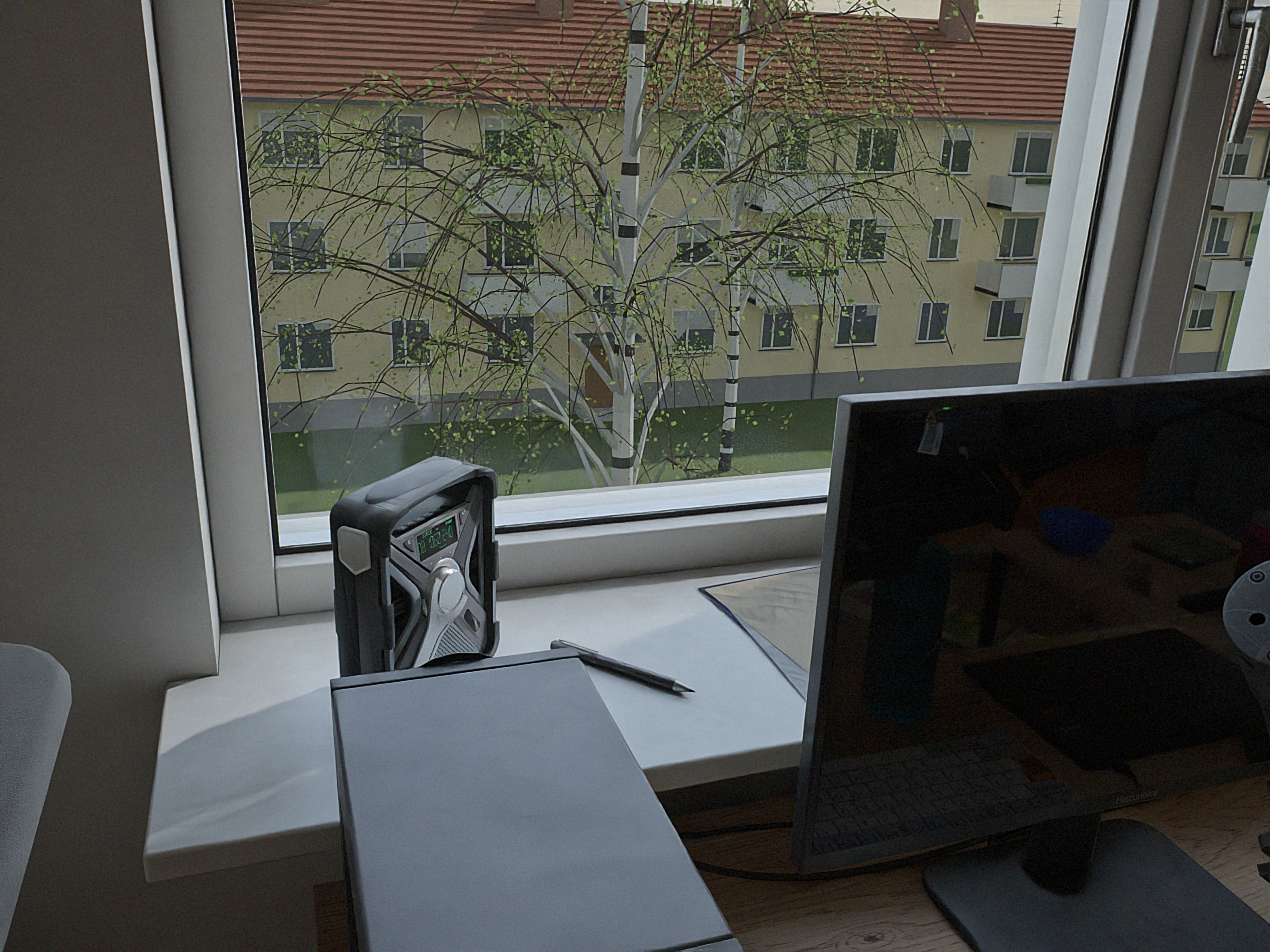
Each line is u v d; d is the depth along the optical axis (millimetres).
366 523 760
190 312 869
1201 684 758
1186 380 660
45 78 707
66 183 731
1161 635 727
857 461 599
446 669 649
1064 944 786
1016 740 717
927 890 842
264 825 711
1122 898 833
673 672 914
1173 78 1092
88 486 803
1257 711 789
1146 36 1074
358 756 564
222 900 960
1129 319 1179
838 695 653
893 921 818
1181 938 796
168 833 700
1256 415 686
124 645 853
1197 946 789
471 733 587
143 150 739
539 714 607
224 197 848
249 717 828
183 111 818
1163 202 1118
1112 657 719
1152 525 689
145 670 865
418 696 620
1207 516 703
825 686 648
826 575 630
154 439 807
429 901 467
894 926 813
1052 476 648
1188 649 741
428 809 526
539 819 522
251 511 940
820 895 841
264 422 945
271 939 991
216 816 718
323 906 811
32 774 484
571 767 562
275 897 977
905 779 696
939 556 641
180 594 853
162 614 854
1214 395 668
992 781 723
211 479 920
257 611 973
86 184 735
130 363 783
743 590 1057
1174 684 749
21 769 484
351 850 504
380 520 757
